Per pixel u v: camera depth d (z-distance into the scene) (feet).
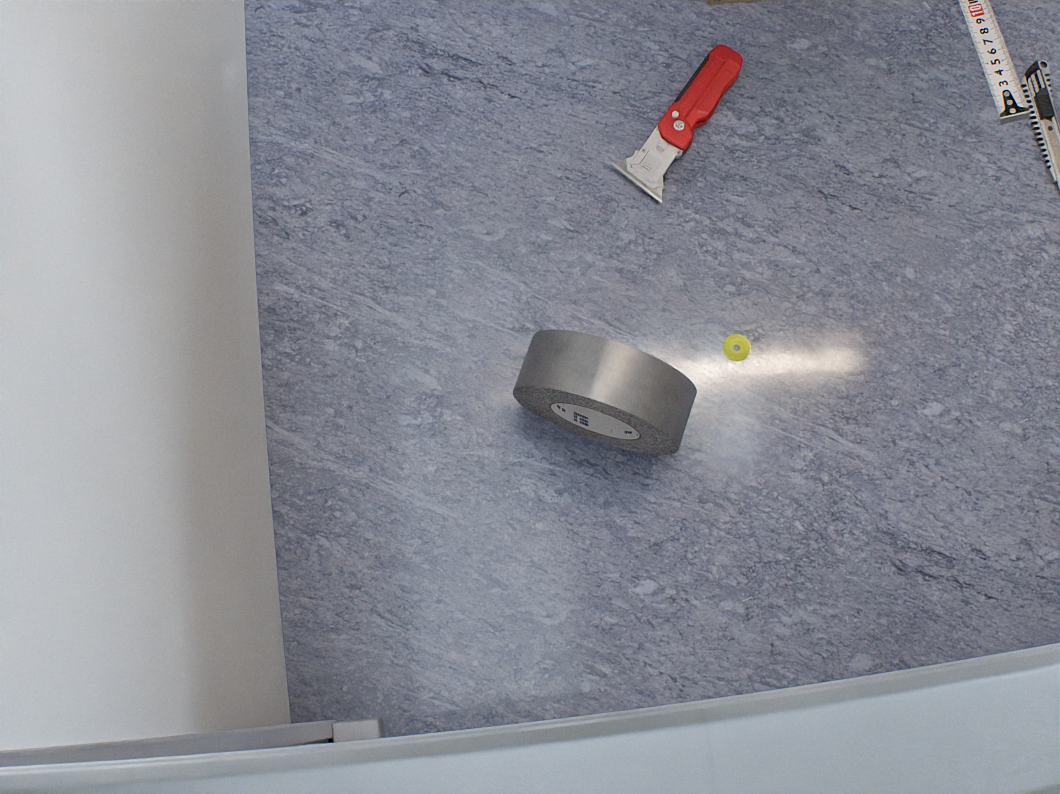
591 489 3.656
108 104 2.307
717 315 3.783
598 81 3.965
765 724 0.396
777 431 3.700
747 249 3.834
